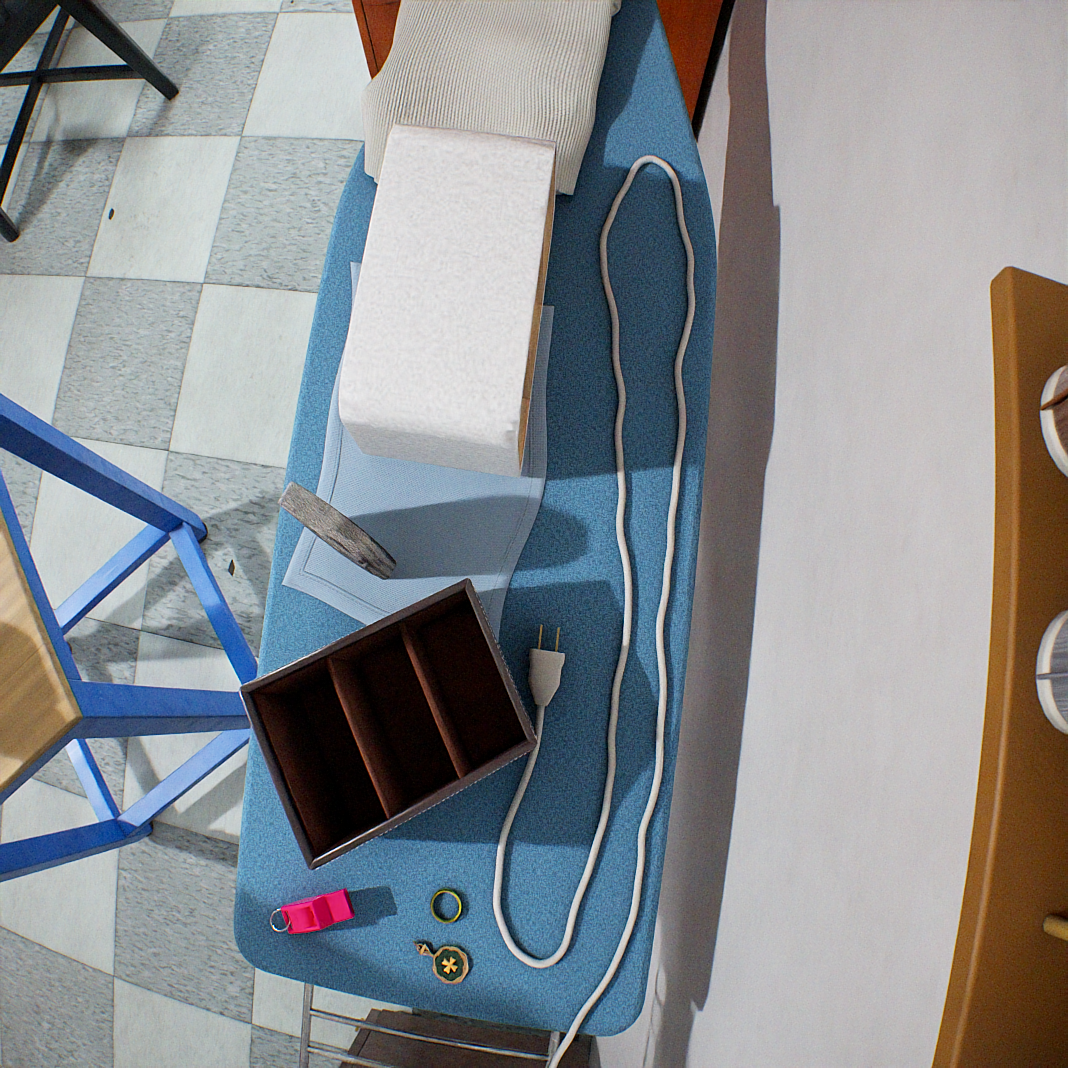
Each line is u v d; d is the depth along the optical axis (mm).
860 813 399
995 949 165
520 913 606
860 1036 340
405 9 705
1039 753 172
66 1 1286
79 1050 1345
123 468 1526
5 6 1189
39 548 1501
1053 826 170
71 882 1401
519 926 604
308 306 1575
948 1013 170
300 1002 1378
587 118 686
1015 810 170
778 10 768
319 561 644
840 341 526
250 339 1565
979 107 322
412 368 545
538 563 646
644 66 714
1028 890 167
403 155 569
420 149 570
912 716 356
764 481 707
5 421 824
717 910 664
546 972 599
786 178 709
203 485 1521
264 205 1609
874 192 471
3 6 1146
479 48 698
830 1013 383
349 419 557
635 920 605
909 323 407
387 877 609
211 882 1410
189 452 1531
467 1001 595
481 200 563
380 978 597
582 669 634
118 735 802
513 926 604
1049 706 171
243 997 1377
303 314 1572
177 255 1594
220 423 1540
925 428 378
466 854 612
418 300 552
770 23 807
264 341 1564
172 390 1550
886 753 379
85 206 1616
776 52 773
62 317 1576
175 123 1645
